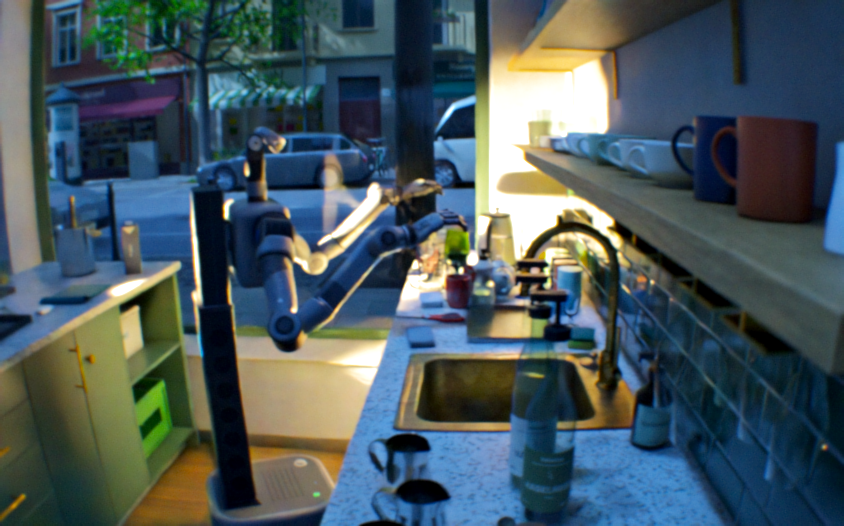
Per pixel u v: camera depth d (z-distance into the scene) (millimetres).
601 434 1114
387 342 1645
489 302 1959
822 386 587
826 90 578
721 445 872
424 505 763
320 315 1607
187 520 2255
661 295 1232
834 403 558
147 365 2413
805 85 626
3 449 1392
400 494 813
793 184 477
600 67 1784
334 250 2315
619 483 944
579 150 1208
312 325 1604
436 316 1825
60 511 1670
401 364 1492
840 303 252
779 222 490
